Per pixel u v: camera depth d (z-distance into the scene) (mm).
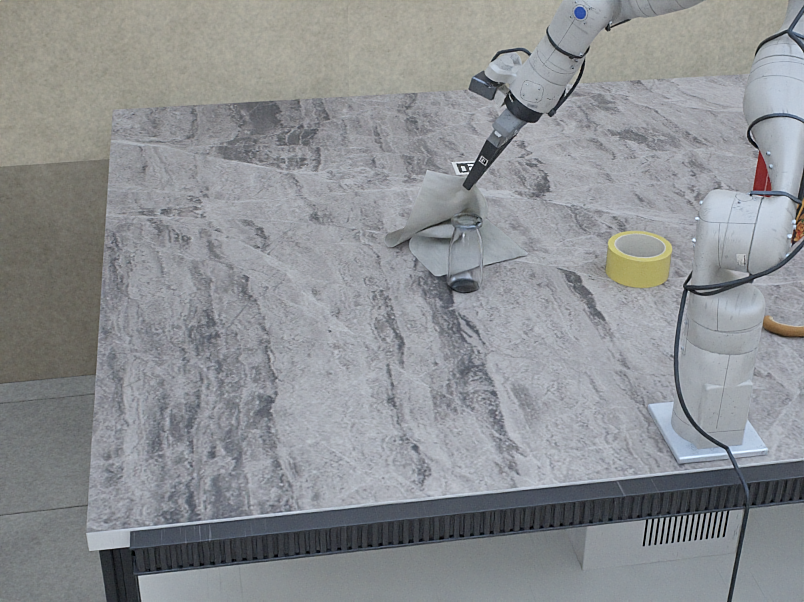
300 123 2517
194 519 1499
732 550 2146
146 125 2502
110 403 1698
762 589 2078
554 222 2160
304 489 1548
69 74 2626
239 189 2260
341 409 1691
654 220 2169
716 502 1585
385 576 2096
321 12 2660
